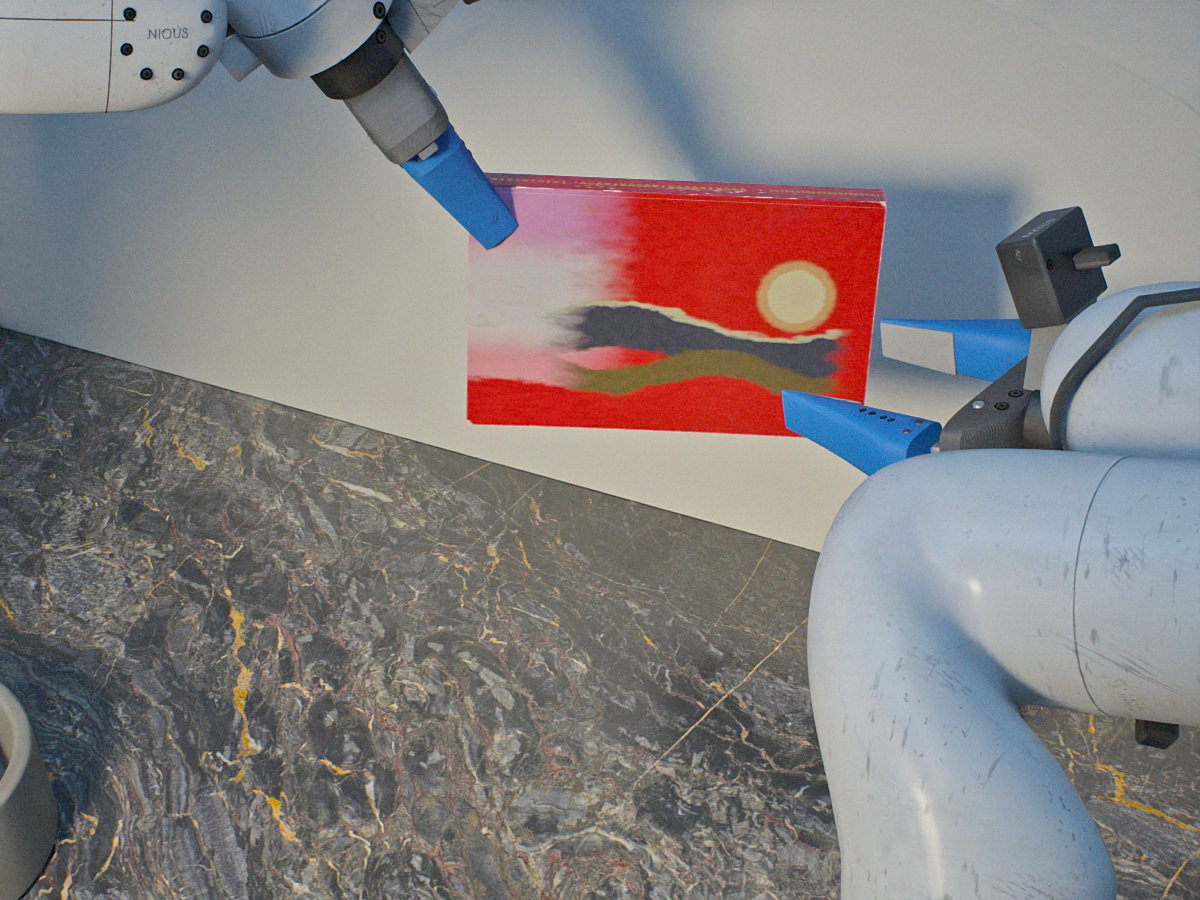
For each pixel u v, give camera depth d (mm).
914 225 1347
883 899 655
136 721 1377
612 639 1444
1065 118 1266
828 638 680
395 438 1630
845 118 1326
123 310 1682
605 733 1371
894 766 652
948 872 642
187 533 1534
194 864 1278
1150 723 709
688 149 1386
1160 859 1287
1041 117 1272
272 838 1296
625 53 1367
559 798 1324
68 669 1417
